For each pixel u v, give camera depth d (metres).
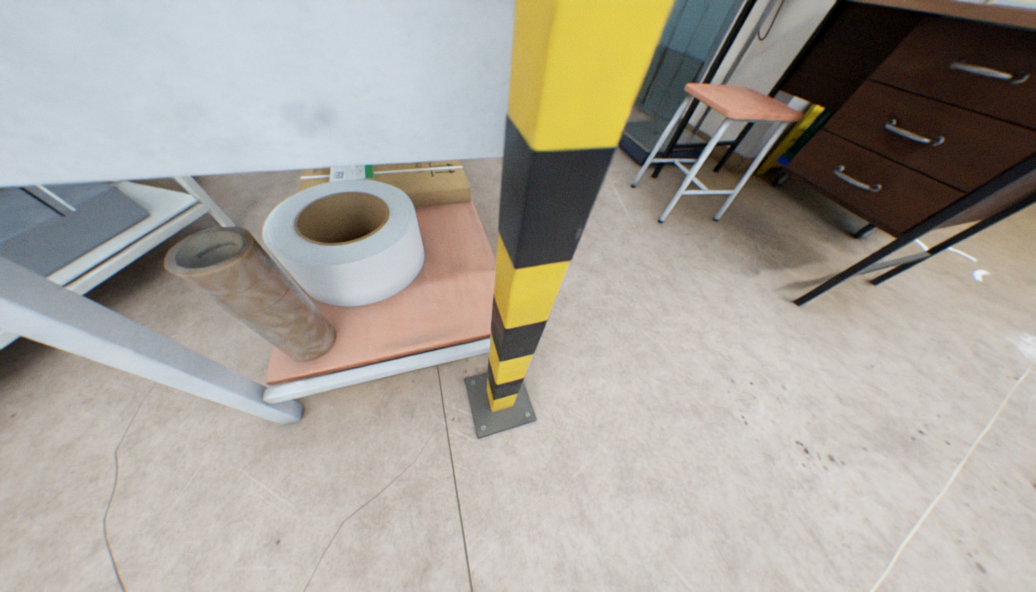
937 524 0.629
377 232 0.628
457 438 0.656
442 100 0.225
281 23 0.169
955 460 0.720
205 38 0.165
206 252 0.405
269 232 0.599
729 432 0.717
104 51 0.158
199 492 0.557
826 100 1.170
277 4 0.162
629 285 1.012
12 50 0.149
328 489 0.577
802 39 1.283
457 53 0.204
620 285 1.008
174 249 0.372
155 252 0.925
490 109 0.241
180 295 0.832
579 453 0.658
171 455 0.590
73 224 0.686
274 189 1.190
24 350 0.697
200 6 0.155
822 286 0.941
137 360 0.347
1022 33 0.566
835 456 0.702
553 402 0.727
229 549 0.511
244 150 0.214
